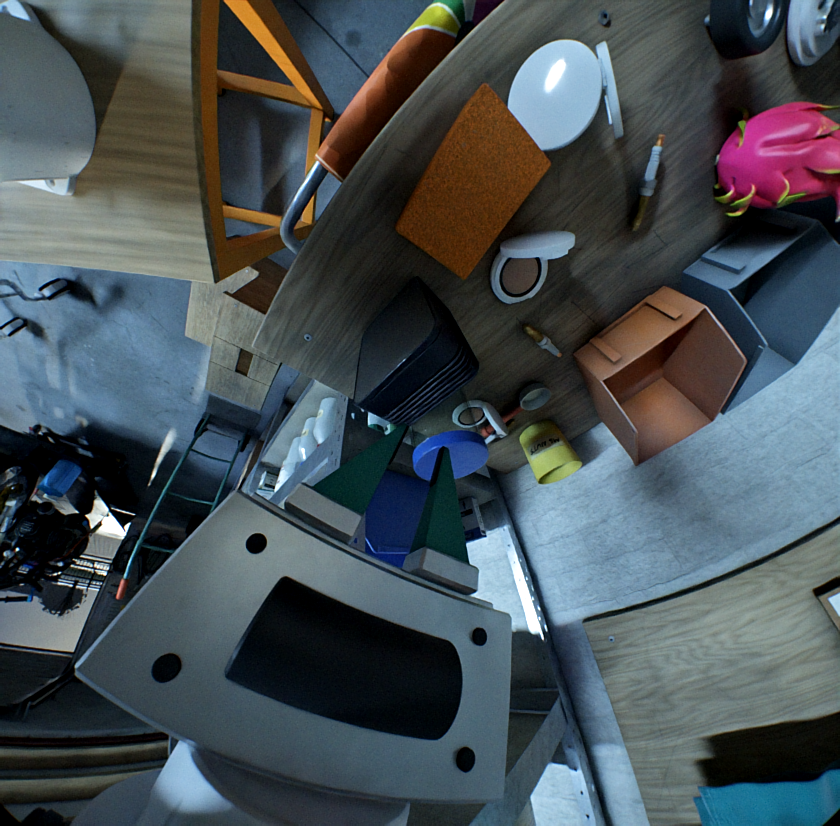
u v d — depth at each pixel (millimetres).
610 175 140
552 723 214
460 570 89
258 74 380
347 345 229
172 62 98
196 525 2421
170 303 779
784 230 130
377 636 50
